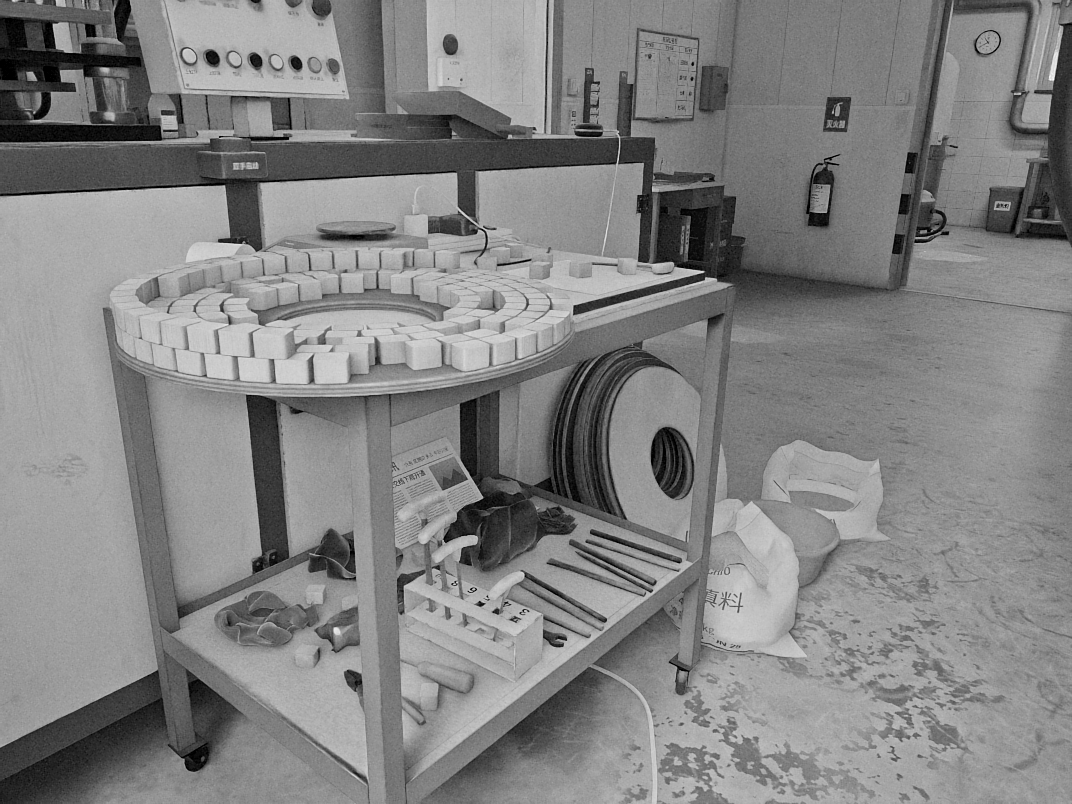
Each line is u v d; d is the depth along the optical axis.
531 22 6.911
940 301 5.683
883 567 2.270
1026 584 2.199
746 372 4.001
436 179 1.717
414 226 1.524
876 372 4.040
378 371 0.831
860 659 1.879
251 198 1.411
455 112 1.708
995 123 9.428
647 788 1.506
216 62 1.378
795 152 6.250
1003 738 1.646
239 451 1.496
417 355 0.833
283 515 1.611
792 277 6.452
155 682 1.474
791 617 1.867
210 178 1.347
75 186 1.194
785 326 4.910
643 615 1.500
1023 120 9.250
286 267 1.202
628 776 1.533
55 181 1.172
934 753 1.603
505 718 1.221
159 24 1.334
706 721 1.677
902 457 3.019
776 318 5.105
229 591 1.518
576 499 2.218
